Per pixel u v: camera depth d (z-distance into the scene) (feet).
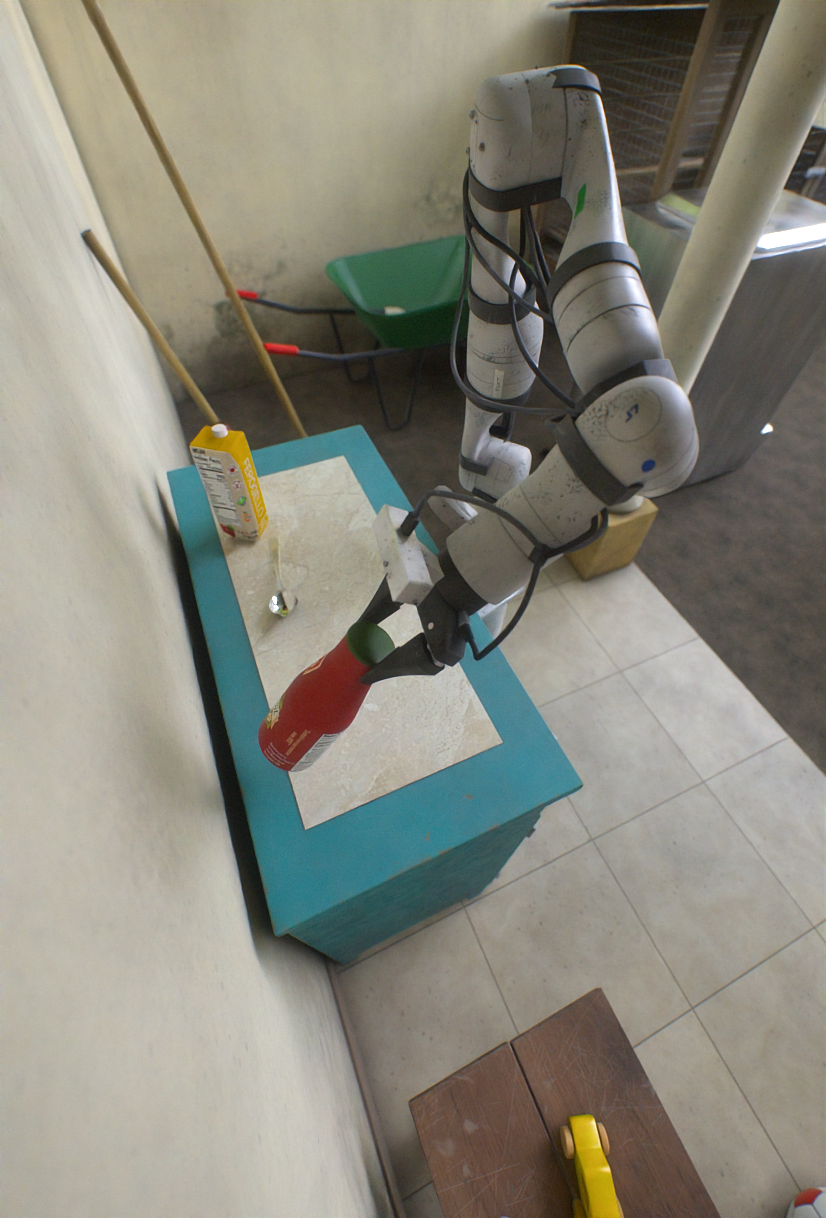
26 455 1.294
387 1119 3.630
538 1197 2.423
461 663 2.573
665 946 4.265
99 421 2.291
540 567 1.355
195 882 1.486
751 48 5.717
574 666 5.826
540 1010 4.004
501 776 2.242
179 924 1.261
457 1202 2.410
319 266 8.127
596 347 1.300
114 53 3.819
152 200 6.751
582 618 6.222
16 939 0.684
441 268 8.486
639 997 4.062
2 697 0.838
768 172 3.494
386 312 8.313
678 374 4.614
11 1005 0.637
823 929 4.357
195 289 7.674
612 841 4.739
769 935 4.324
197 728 2.182
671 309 4.340
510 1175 2.464
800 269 5.321
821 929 4.356
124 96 5.988
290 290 8.210
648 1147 2.529
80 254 3.472
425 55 6.801
